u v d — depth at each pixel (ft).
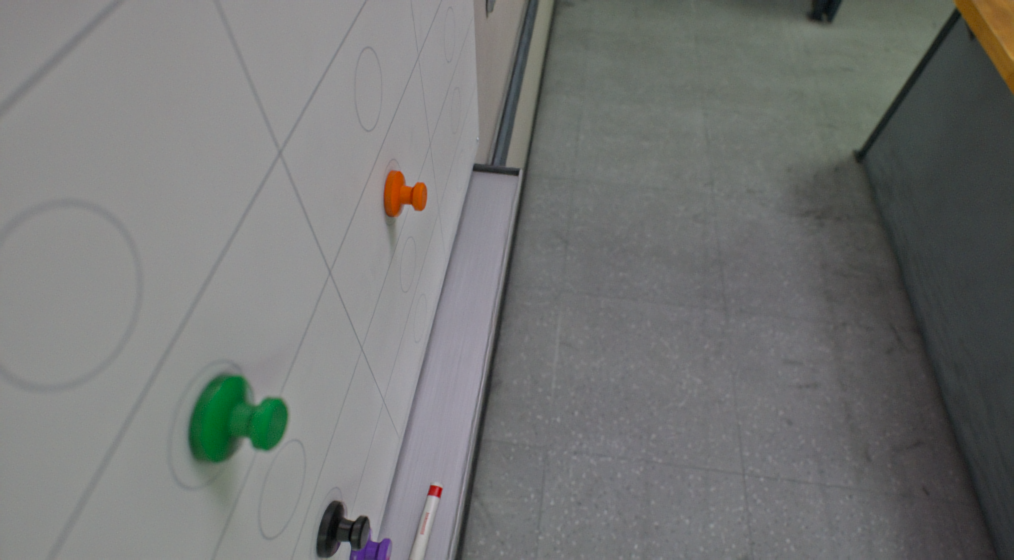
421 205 1.606
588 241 7.360
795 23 10.695
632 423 5.897
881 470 5.668
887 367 6.364
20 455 0.544
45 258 0.546
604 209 7.706
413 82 1.735
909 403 6.109
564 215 7.622
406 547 1.970
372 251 1.532
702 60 9.887
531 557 5.117
